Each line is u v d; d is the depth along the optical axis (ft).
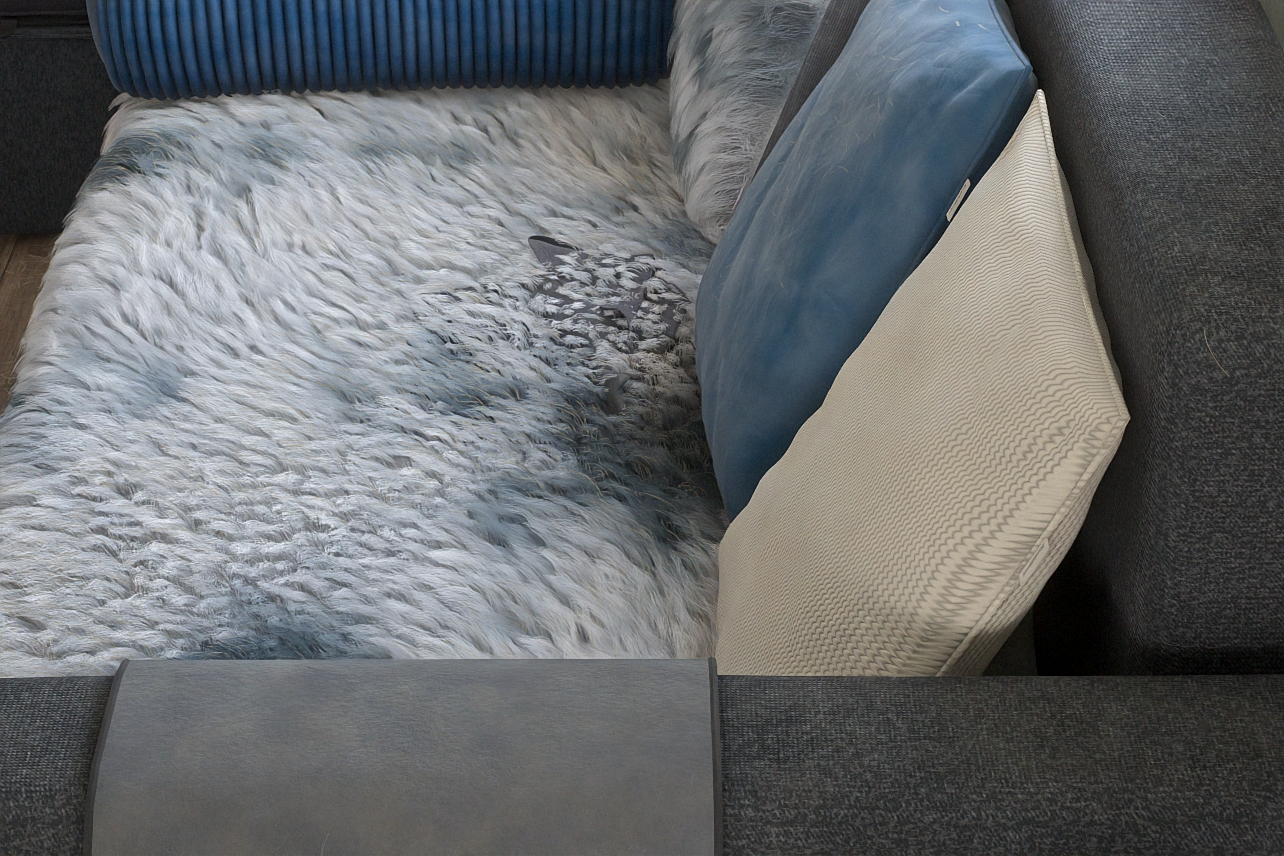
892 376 7.007
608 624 7.516
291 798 5.706
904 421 6.740
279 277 9.267
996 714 5.965
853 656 6.535
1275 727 5.921
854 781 5.768
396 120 10.336
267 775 5.744
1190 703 5.997
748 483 7.879
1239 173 6.601
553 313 9.130
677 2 10.310
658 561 7.793
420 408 8.654
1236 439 6.015
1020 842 5.710
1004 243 6.872
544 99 10.514
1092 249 6.785
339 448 8.343
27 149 12.696
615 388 8.593
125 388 8.664
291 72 10.418
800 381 7.792
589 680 6.000
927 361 6.831
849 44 8.420
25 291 12.529
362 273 9.296
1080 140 6.999
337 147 10.187
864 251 7.690
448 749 5.802
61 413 8.564
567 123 10.319
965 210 7.202
